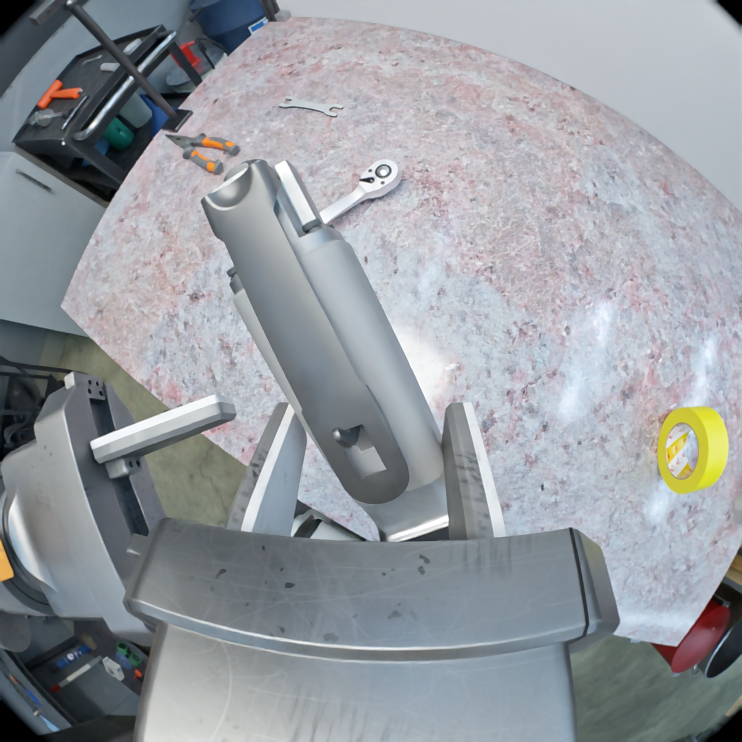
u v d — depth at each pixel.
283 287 0.095
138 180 0.556
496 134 0.481
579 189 0.460
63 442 0.095
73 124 0.503
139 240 0.538
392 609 0.052
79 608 0.086
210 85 0.561
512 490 0.441
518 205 0.469
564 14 0.313
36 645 0.820
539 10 0.334
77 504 0.092
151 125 0.869
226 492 1.241
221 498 1.241
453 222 0.477
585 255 0.452
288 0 0.502
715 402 0.406
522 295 0.459
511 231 0.467
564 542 0.059
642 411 0.426
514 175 0.473
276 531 0.094
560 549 0.058
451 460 0.106
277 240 0.092
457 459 0.099
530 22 0.372
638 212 0.446
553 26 0.354
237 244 0.093
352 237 0.491
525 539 0.061
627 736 0.853
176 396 0.503
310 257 0.098
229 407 0.131
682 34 0.190
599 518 0.421
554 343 0.450
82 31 0.536
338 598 0.054
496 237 0.469
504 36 0.438
